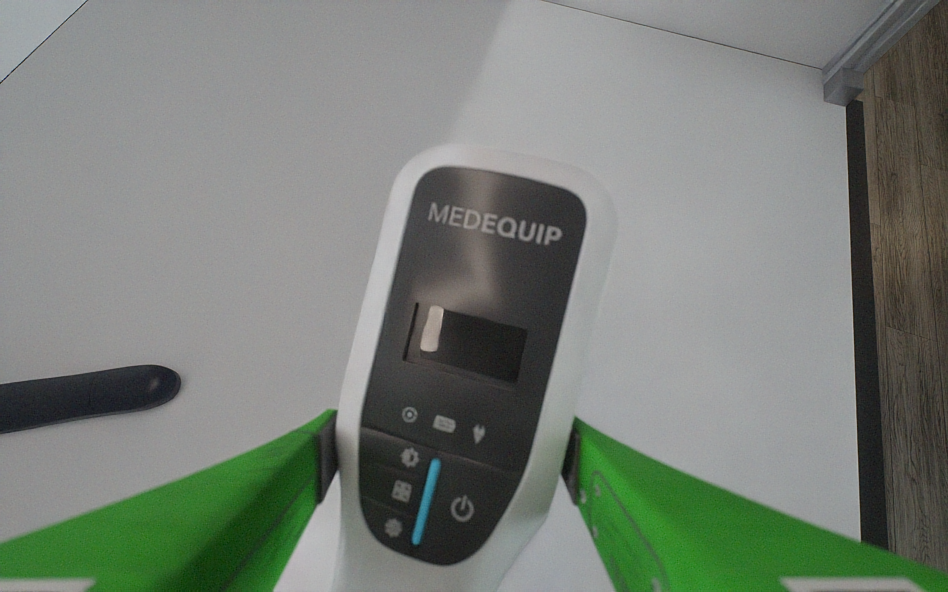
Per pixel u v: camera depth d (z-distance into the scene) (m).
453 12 0.736
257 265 0.538
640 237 0.574
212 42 0.687
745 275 0.558
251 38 0.693
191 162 0.595
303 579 0.412
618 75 0.691
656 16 0.722
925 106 1.947
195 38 0.689
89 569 0.055
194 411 0.468
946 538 1.260
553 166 0.109
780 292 0.550
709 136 0.648
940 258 1.635
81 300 0.512
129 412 0.460
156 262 0.535
